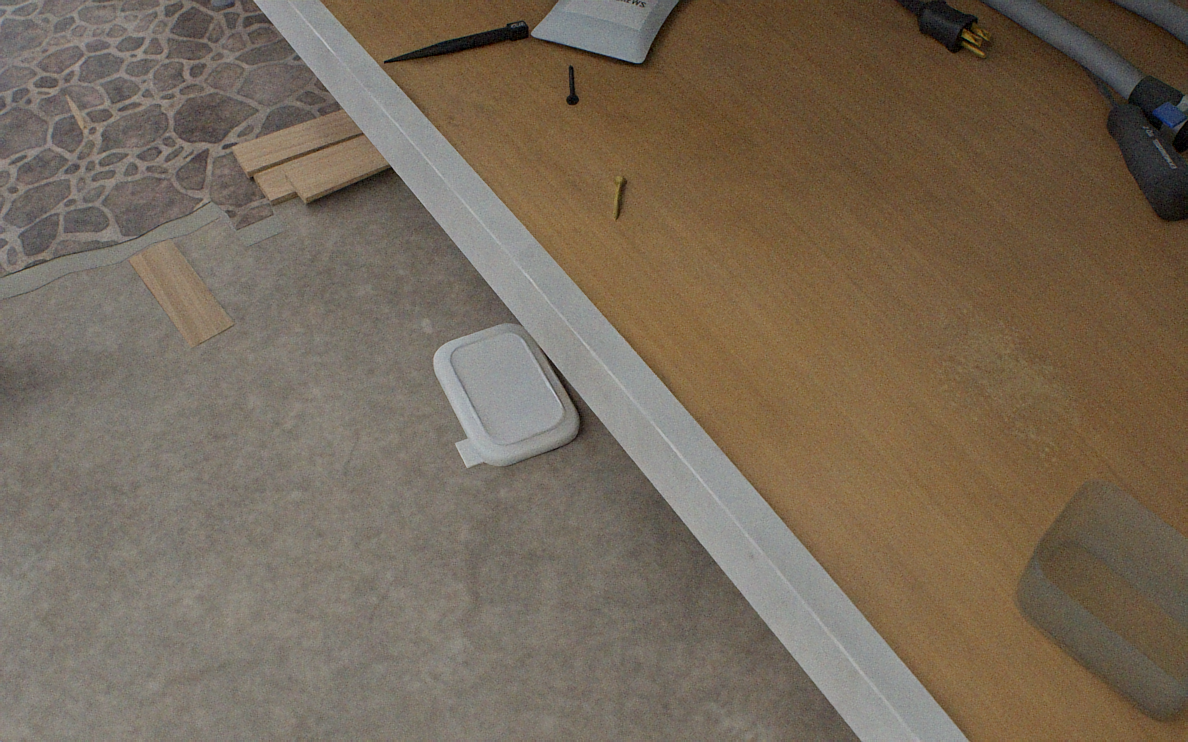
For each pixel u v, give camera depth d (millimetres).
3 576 709
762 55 746
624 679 681
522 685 677
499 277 649
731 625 704
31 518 737
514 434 774
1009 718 468
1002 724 466
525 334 828
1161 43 787
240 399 801
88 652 680
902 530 525
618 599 713
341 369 819
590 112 703
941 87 733
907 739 466
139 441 777
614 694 675
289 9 776
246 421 790
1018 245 643
